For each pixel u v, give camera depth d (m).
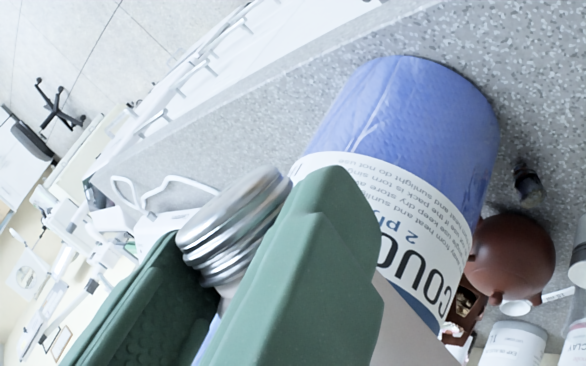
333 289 0.085
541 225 0.359
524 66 0.249
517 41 0.238
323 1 0.675
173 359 0.117
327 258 0.086
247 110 0.441
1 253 4.650
